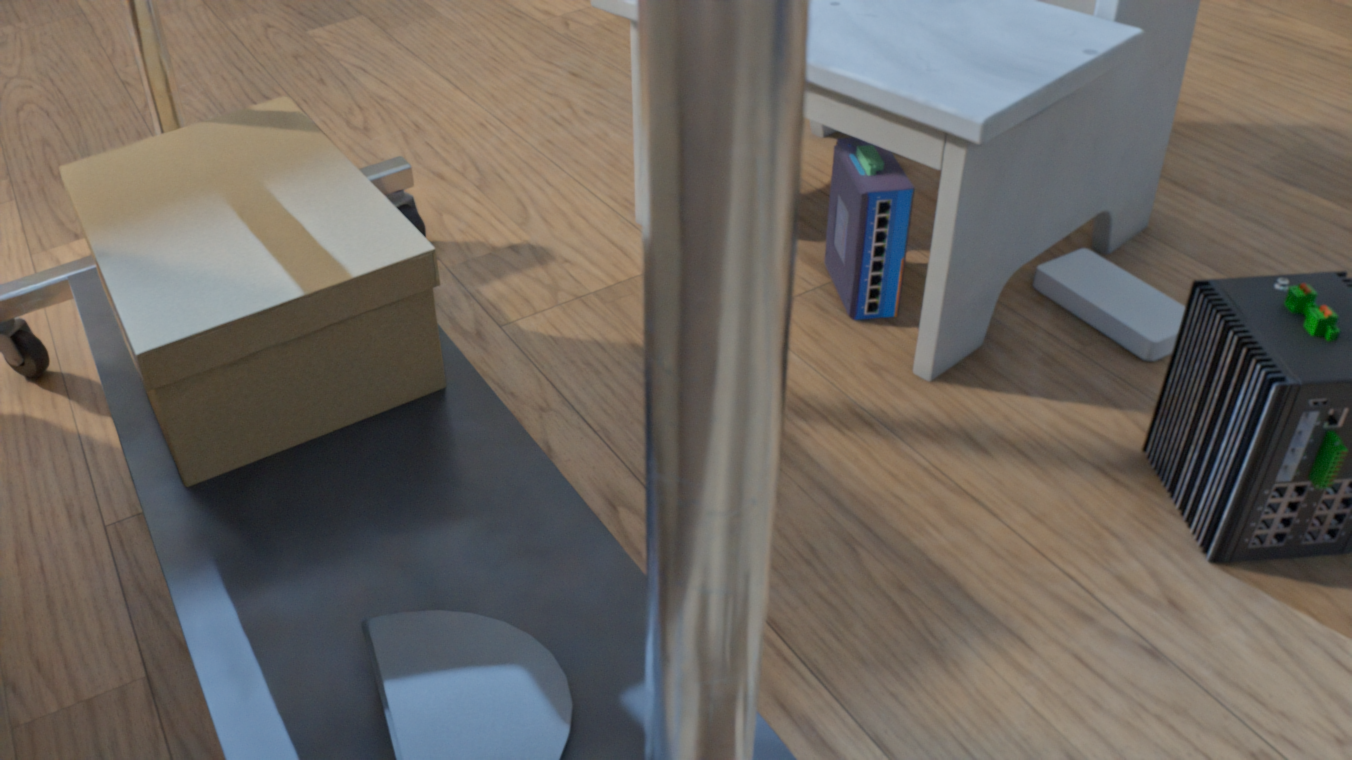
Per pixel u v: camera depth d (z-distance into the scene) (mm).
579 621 635
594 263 1098
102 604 824
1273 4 1357
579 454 882
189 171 909
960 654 679
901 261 930
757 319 215
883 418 862
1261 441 640
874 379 900
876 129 836
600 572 662
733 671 273
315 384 778
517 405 942
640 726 573
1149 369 857
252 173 889
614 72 1451
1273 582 677
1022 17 846
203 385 743
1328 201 998
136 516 898
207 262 787
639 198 1127
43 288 1040
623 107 1365
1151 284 942
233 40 1748
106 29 1883
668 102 196
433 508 727
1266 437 639
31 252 1283
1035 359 889
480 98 1444
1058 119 830
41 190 1412
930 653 684
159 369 719
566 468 872
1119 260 976
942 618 704
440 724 570
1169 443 750
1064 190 883
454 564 685
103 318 971
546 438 903
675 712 286
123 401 869
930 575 733
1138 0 828
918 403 870
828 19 891
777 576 754
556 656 618
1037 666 662
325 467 774
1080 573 712
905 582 732
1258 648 641
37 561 871
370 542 710
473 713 575
